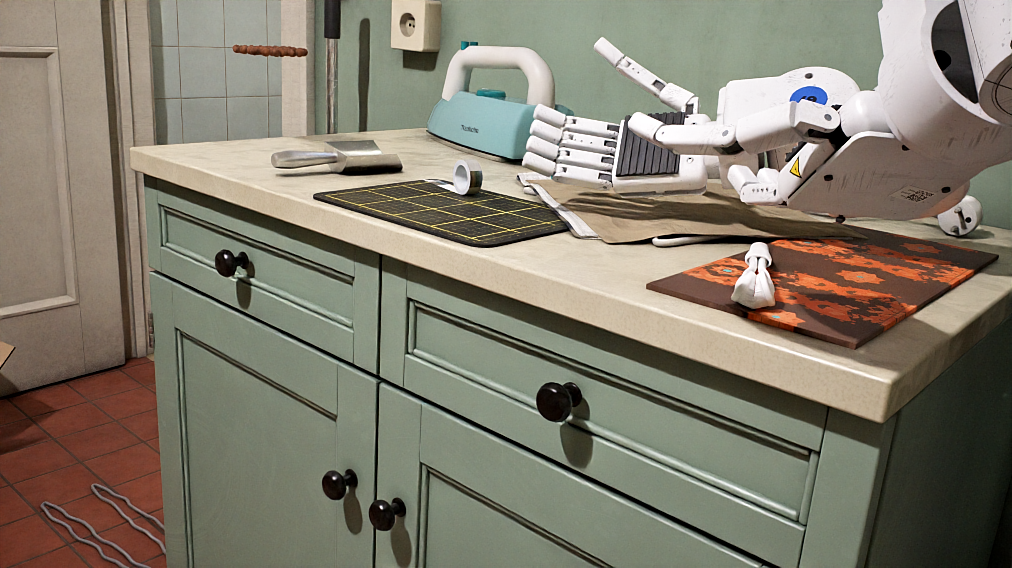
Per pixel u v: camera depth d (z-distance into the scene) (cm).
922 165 43.0
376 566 88.5
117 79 233.4
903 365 50.9
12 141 212.8
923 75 36.6
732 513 58.7
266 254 93.4
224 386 104.9
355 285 82.5
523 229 76.4
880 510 54.0
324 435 92.1
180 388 111.9
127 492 187.2
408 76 150.3
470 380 74.6
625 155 79.5
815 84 71.6
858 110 41.0
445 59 143.6
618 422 65.0
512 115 111.0
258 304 94.8
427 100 148.2
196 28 254.9
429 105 148.0
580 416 67.4
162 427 116.9
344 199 83.5
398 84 152.3
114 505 181.2
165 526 122.1
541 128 81.5
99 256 236.3
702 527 60.6
